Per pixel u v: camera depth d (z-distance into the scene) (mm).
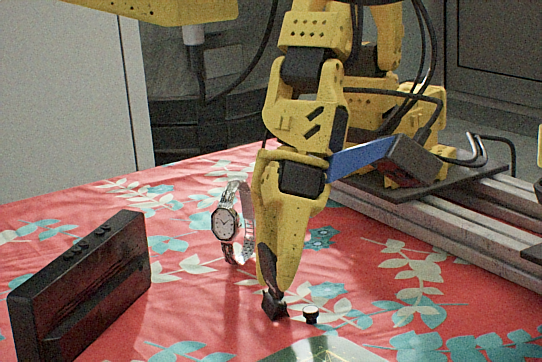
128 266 686
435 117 672
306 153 648
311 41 663
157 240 803
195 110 2318
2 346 637
